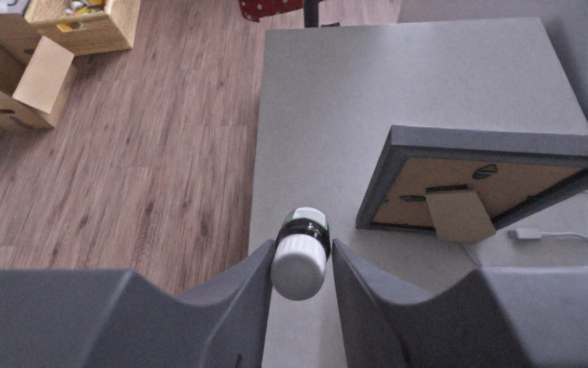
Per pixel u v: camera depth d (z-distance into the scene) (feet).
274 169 1.185
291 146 1.223
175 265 3.480
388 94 1.298
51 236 3.727
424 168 0.637
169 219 3.717
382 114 1.258
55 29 4.577
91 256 3.589
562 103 1.223
